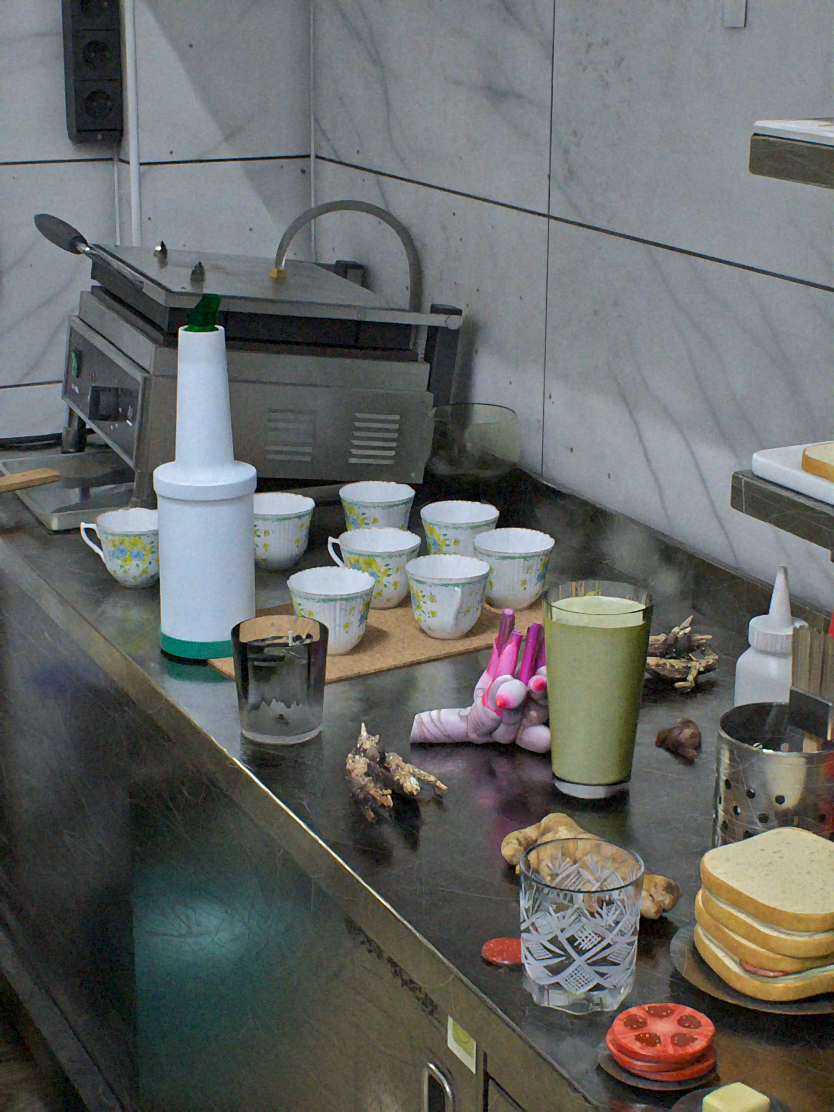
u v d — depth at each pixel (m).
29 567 2.224
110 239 2.811
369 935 1.502
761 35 1.897
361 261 2.739
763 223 1.931
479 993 1.350
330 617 1.921
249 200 2.811
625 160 2.131
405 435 2.420
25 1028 2.645
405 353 2.418
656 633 2.028
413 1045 1.540
